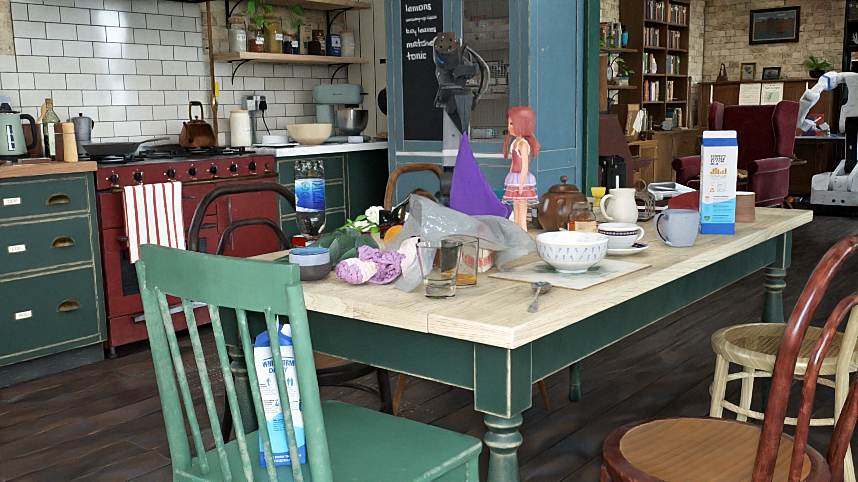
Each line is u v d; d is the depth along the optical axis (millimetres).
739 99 9741
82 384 3420
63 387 3387
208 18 4581
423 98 4458
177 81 4517
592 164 4537
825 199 7875
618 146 4806
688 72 10005
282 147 4504
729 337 2277
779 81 9433
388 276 1633
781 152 6782
